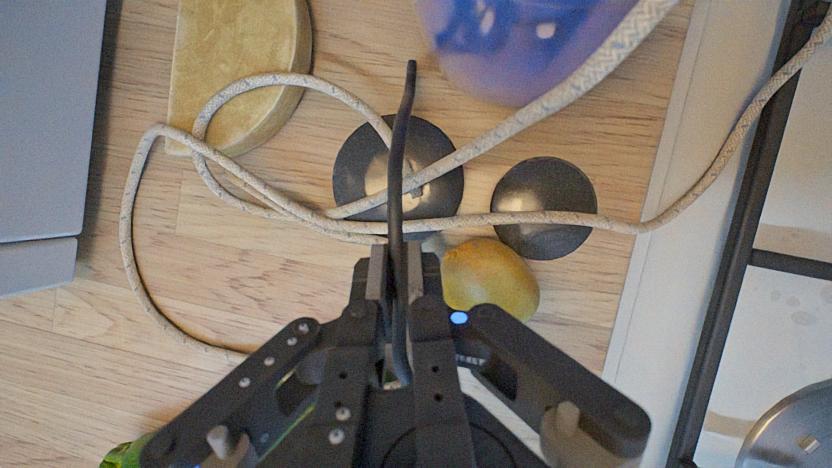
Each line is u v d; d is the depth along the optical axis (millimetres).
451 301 239
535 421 132
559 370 123
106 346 307
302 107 276
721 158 263
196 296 296
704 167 270
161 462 111
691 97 268
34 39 232
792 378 275
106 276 303
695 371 263
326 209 259
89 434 315
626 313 279
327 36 270
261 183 253
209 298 295
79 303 307
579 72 120
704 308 278
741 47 262
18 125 233
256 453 134
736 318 276
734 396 280
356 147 251
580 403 114
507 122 161
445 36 183
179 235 293
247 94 251
